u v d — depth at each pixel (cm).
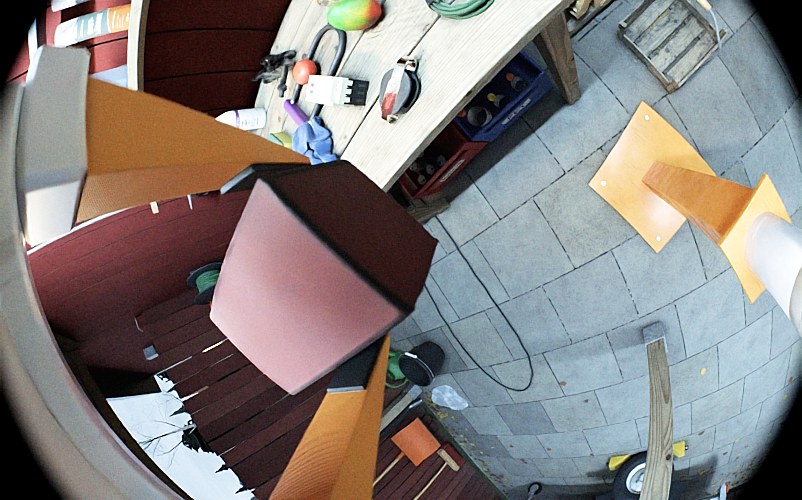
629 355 89.6
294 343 7.4
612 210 84.2
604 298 95.5
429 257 8.6
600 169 82.0
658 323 75.7
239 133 5.1
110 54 21.1
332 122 48.4
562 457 130.5
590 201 90.0
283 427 145.8
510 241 121.7
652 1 32.7
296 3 43.4
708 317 55.7
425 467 181.1
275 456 129.5
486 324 146.5
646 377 82.8
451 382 184.6
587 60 68.6
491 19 23.4
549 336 120.5
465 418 189.1
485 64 26.8
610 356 97.4
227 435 119.2
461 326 160.0
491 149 112.7
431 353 170.9
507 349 141.4
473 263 140.0
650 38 43.9
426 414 213.4
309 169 7.4
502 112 82.5
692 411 57.9
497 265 130.5
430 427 207.8
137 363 183.6
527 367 134.9
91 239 52.5
